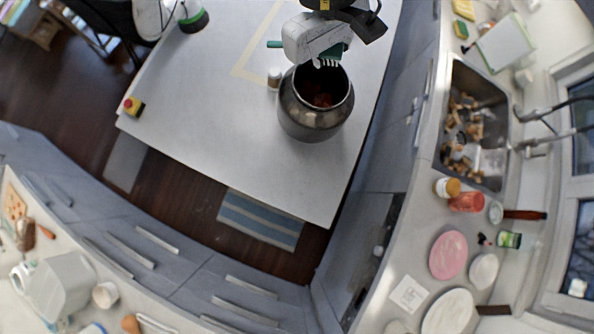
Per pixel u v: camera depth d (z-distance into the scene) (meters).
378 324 0.604
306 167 0.814
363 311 0.623
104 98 1.679
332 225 1.541
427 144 0.731
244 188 0.793
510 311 0.469
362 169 1.393
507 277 0.583
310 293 1.277
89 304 0.568
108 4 0.871
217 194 1.560
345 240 1.152
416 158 0.755
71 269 0.510
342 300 0.833
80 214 0.847
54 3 1.035
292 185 0.800
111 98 1.680
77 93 1.684
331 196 0.796
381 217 0.873
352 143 0.836
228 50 0.899
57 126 1.613
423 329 0.578
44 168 0.982
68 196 0.917
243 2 0.956
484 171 0.848
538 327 0.322
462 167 0.876
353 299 0.754
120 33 1.321
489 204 0.692
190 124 0.833
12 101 1.652
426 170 0.712
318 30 0.358
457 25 0.828
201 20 0.880
